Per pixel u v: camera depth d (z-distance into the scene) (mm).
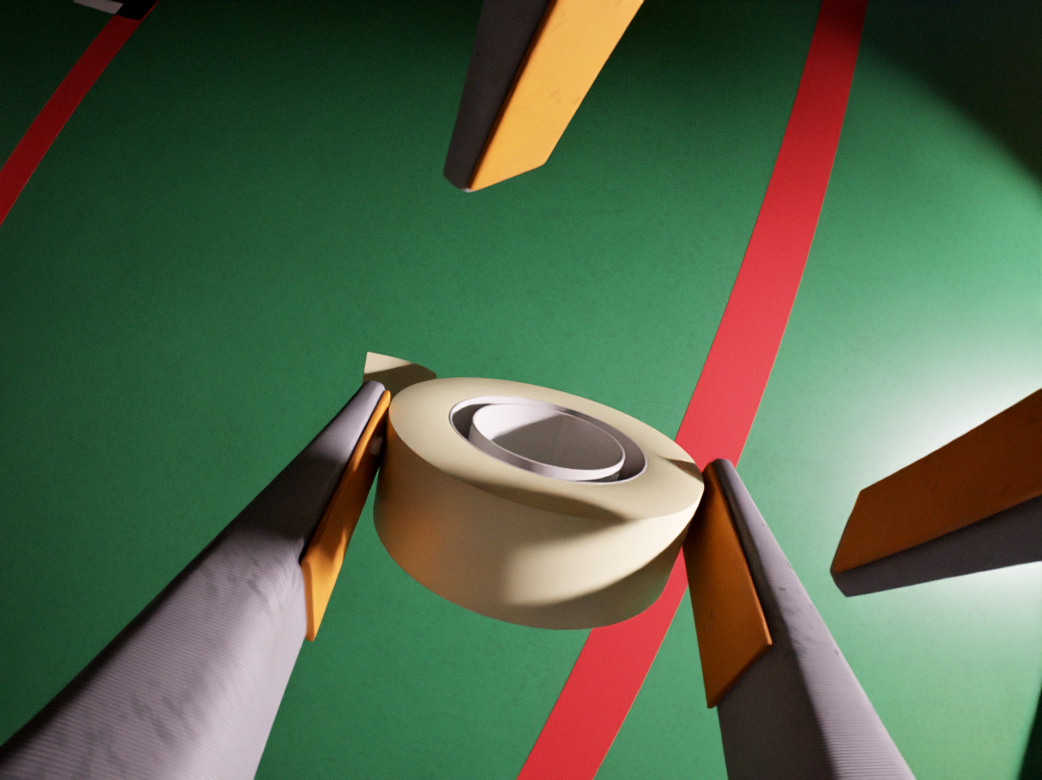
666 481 89
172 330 291
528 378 285
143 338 290
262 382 285
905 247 300
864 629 257
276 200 305
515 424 110
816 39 330
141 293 295
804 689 57
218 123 317
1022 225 304
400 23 331
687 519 84
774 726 57
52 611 258
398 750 248
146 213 306
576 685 255
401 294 294
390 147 311
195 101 322
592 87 319
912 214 304
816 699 56
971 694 247
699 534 92
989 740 241
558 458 112
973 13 342
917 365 285
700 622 83
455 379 115
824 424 279
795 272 296
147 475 275
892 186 308
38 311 294
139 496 272
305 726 250
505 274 295
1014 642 252
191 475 275
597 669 256
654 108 316
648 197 304
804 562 265
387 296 293
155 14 341
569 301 292
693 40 328
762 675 64
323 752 247
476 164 63
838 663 61
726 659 72
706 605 83
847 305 292
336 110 317
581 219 302
